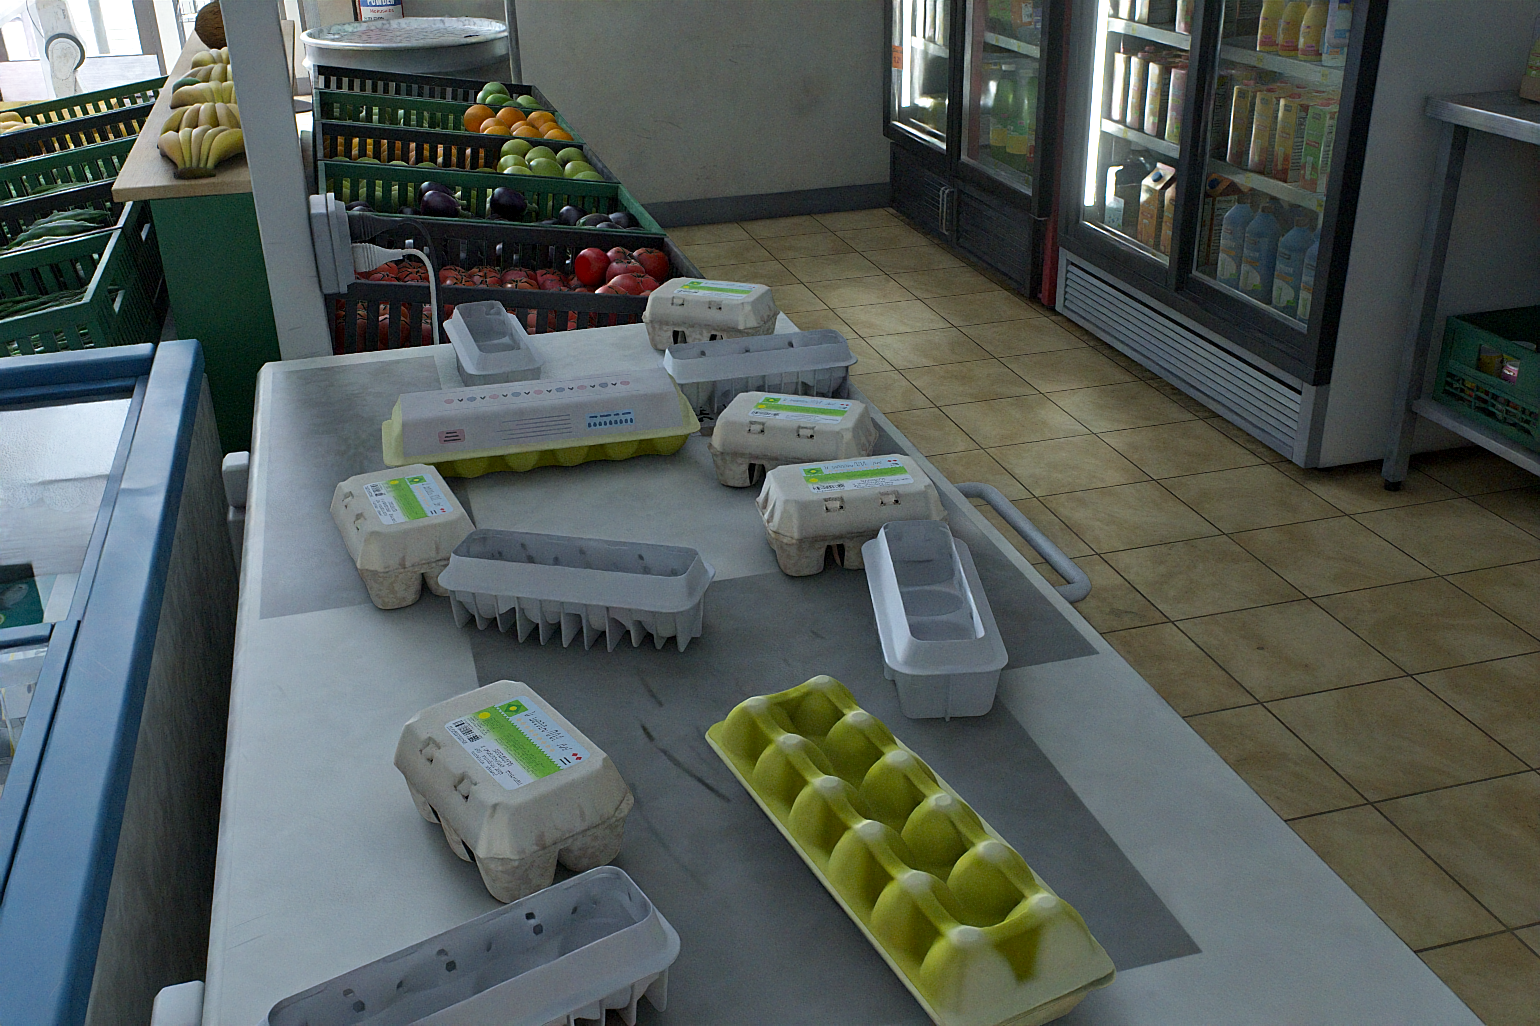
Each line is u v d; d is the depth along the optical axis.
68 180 2.936
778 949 0.816
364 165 2.686
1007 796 0.938
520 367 1.554
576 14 5.334
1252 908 0.839
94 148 2.924
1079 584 1.239
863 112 5.775
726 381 1.523
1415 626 2.856
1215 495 3.413
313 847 0.907
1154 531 3.251
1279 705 2.616
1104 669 1.073
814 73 5.660
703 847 0.898
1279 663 2.743
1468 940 2.074
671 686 1.064
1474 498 3.370
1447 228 3.155
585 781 0.853
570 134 3.271
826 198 5.869
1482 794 2.374
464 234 2.379
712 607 1.169
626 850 0.897
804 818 0.836
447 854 0.897
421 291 2.015
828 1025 0.765
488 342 1.682
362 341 2.034
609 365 1.691
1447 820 2.315
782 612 1.159
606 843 0.873
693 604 1.079
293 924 0.844
